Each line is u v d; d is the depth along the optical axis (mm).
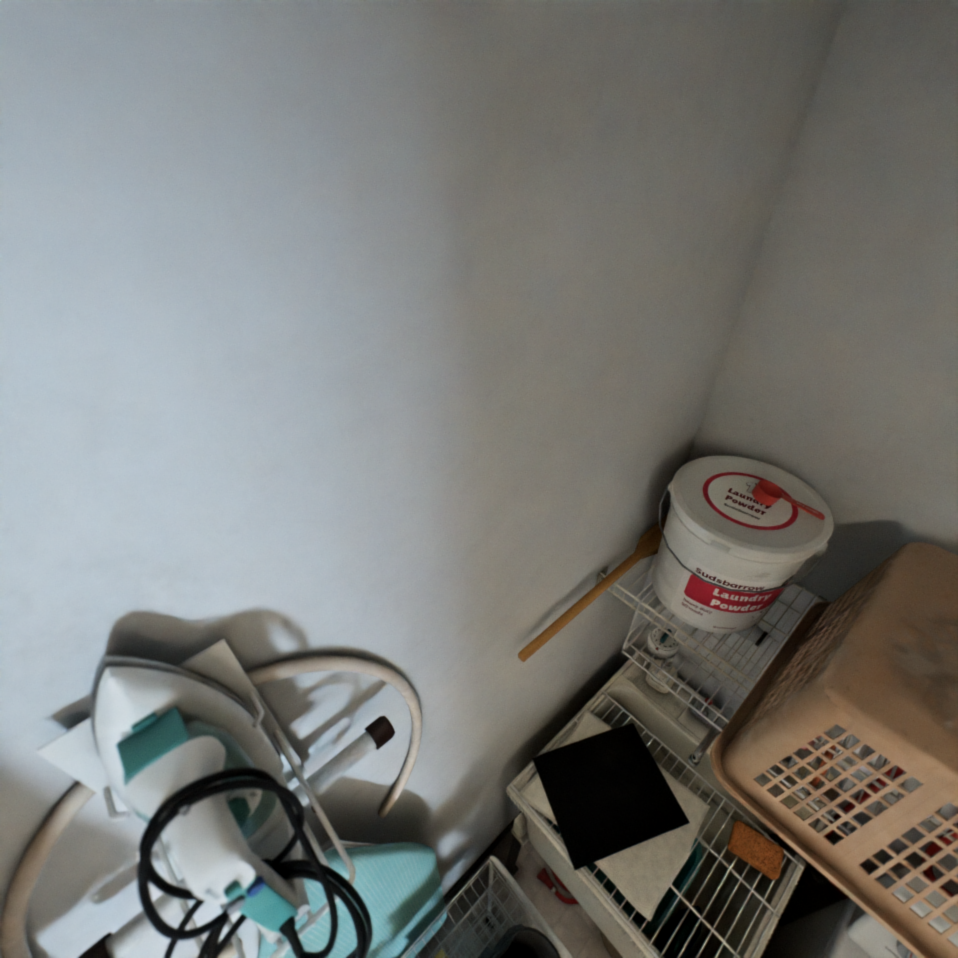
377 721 637
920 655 629
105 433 307
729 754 764
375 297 388
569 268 528
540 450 672
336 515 474
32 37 214
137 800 338
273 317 342
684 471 936
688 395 942
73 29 221
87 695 388
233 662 445
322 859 488
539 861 1824
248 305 327
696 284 742
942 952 597
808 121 719
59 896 473
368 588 564
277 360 359
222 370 336
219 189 286
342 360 396
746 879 1294
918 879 940
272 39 269
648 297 667
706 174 616
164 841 539
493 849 1855
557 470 733
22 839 413
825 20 628
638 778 1250
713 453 1077
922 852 574
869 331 774
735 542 793
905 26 612
